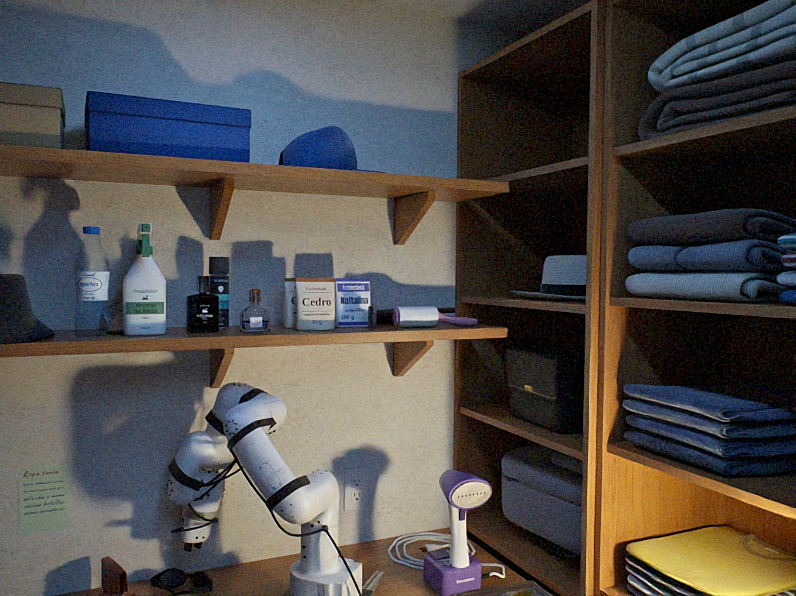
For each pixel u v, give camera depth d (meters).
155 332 1.375
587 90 1.957
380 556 1.713
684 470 1.197
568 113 2.012
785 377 1.401
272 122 1.662
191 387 1.604
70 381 1.495
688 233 1.205
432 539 1.817
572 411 1.567
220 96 1.607
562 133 2.006
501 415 1.777
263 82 1.649
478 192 1.643
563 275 1.646
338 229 1.744
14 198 1.436
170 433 1.588
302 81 1.690
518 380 1.712
